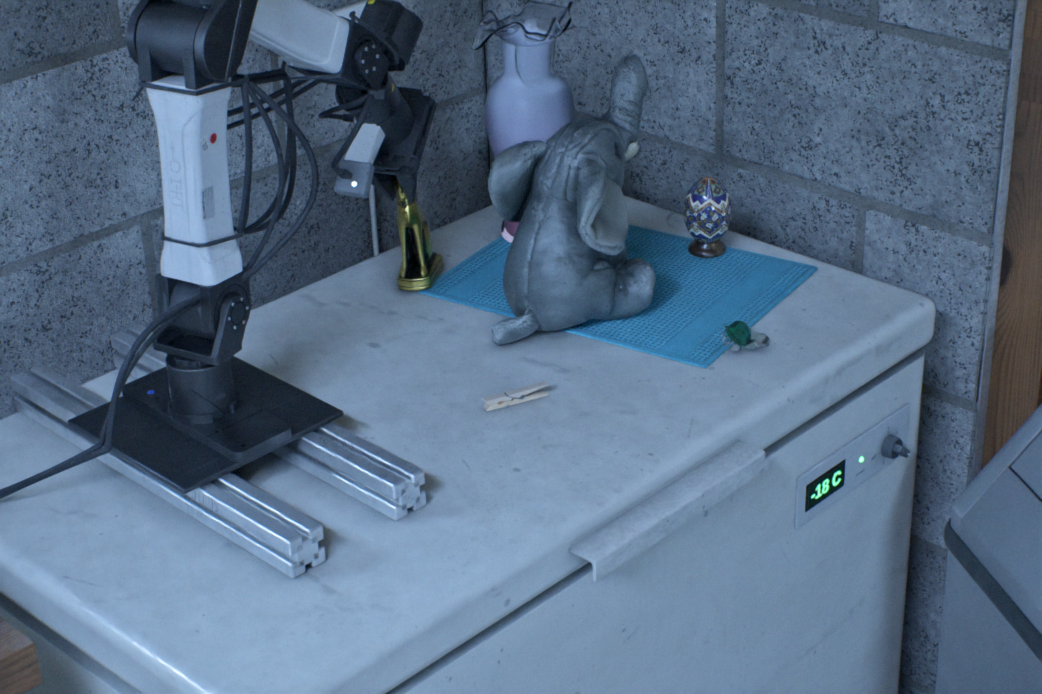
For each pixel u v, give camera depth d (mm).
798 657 2115
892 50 2106
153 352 1945
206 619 1583
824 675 2178
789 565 2032
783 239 2328
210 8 1631
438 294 2135
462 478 1775
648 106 2410
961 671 2100
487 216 2338
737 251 2213
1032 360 2158
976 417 2219
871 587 2198
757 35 2238
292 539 1617
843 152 2209
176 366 1758
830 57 2172
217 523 1695
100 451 1730
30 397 1888
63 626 1640
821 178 2248
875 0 2099
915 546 2359
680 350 1991
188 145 1674
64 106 2111
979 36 2016
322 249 2481
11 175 2087
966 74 2047
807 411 1949
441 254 2239
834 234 2267
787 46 2211
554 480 1766
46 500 1764
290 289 2460
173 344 1777
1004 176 2081
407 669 1580
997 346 2187
